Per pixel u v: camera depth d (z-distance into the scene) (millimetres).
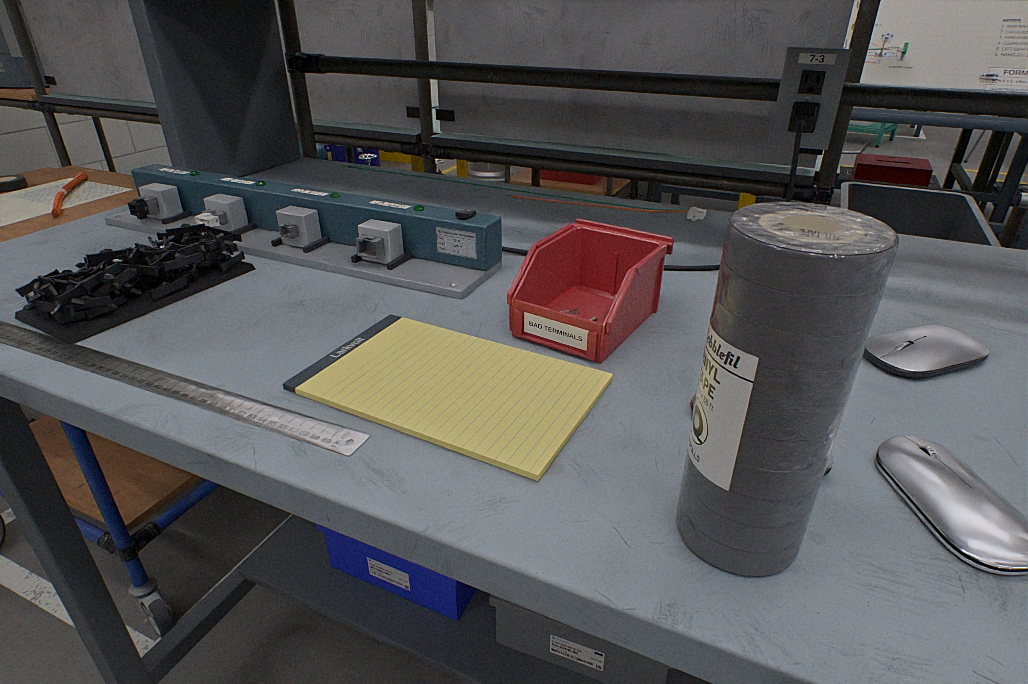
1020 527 353
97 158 3199
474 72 984
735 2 1049
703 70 1116
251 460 429
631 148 1233
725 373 299
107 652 964
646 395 498
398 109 1417
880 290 269
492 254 694
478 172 4390
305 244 746
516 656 1055
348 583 1184
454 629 1099
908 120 2462
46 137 2967
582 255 647
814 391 283
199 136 980
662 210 906
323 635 1310
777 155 1127
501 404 477
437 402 479
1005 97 725
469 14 1250
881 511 388
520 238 811
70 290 573
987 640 311
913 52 2529
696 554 356
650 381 516
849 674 296
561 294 643
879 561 354
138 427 466
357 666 1251
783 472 306
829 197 1095
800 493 316
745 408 296
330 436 451
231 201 777
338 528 410
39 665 1252
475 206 929
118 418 474
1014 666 299
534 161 1299
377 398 484
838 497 399
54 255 758
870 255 252
